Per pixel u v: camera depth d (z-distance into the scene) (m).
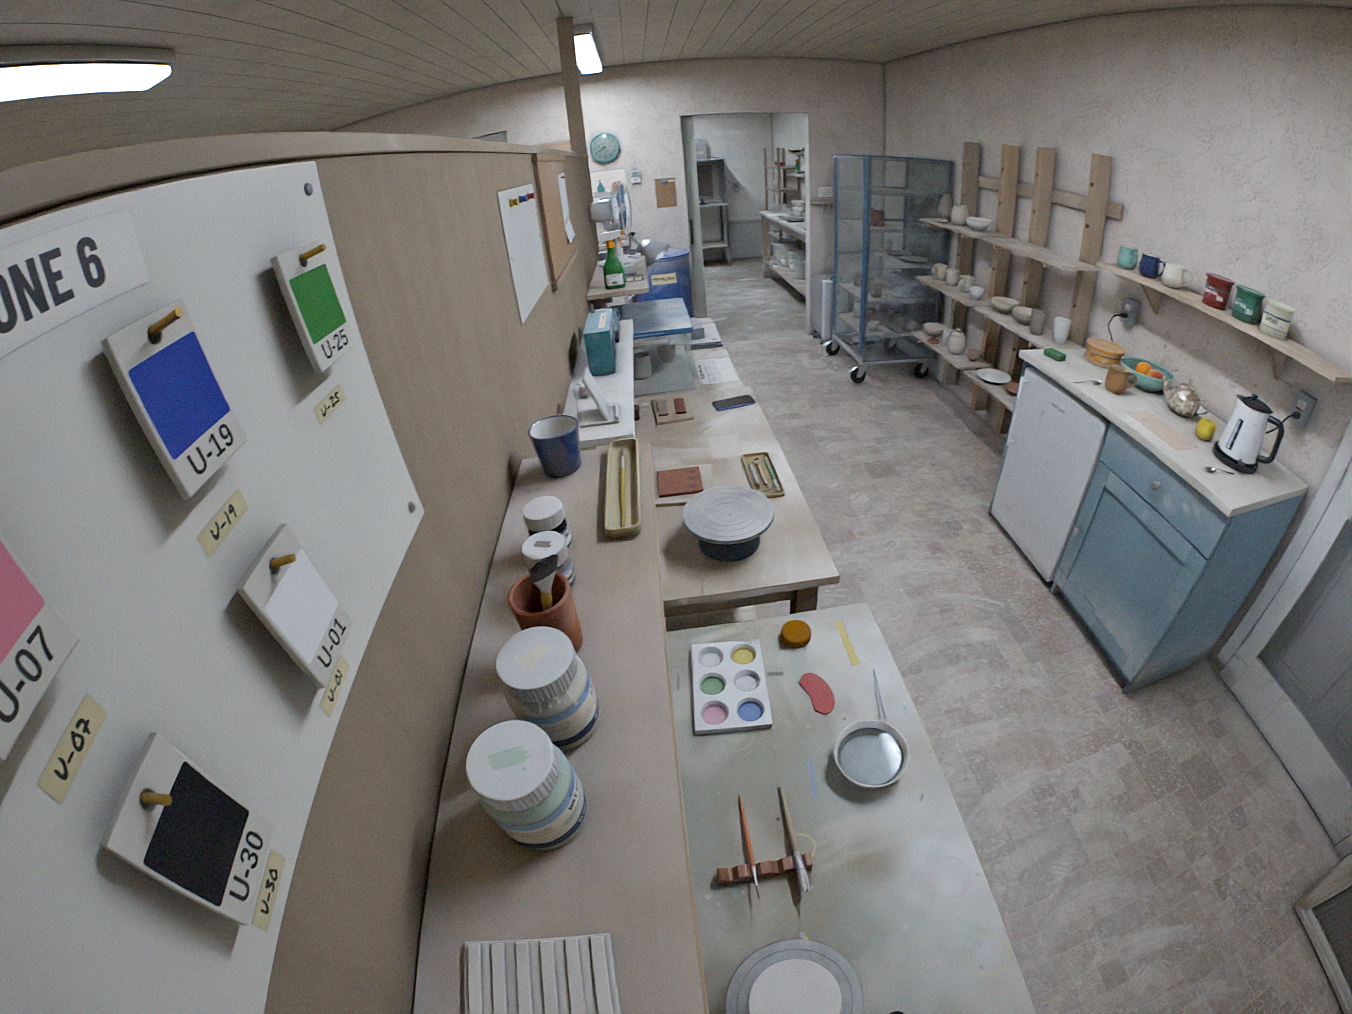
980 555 2.358
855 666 1.058
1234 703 1.453
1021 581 2.191
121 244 0.129
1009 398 2.644
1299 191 0.943
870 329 3.865
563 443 0.749
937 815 0.775
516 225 0.908
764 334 5.017
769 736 0.945
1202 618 1.434
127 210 0.129
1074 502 1.885
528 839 0.332
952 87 2.799
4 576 0.073
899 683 1.011
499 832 0.363
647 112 3.666
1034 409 2.078
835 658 1.080
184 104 1.353
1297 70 0.746
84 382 0.119
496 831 0.364
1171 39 1.188
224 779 0.165
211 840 0.132
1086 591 1.851
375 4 1.267
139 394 0.139
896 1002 0.535
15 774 0.067
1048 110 2.061
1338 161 0.751
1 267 0.073
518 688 0.377
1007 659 1.865
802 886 0.684
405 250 0.454
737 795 0.852
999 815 1.375
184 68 1.040
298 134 0.259
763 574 1.248
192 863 0.119
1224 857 1.017
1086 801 1.339
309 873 0.210
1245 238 1.236
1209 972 0.753
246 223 0.212
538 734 0.344
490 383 0.718
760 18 2.336
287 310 0.258
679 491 1.508
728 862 0.753
